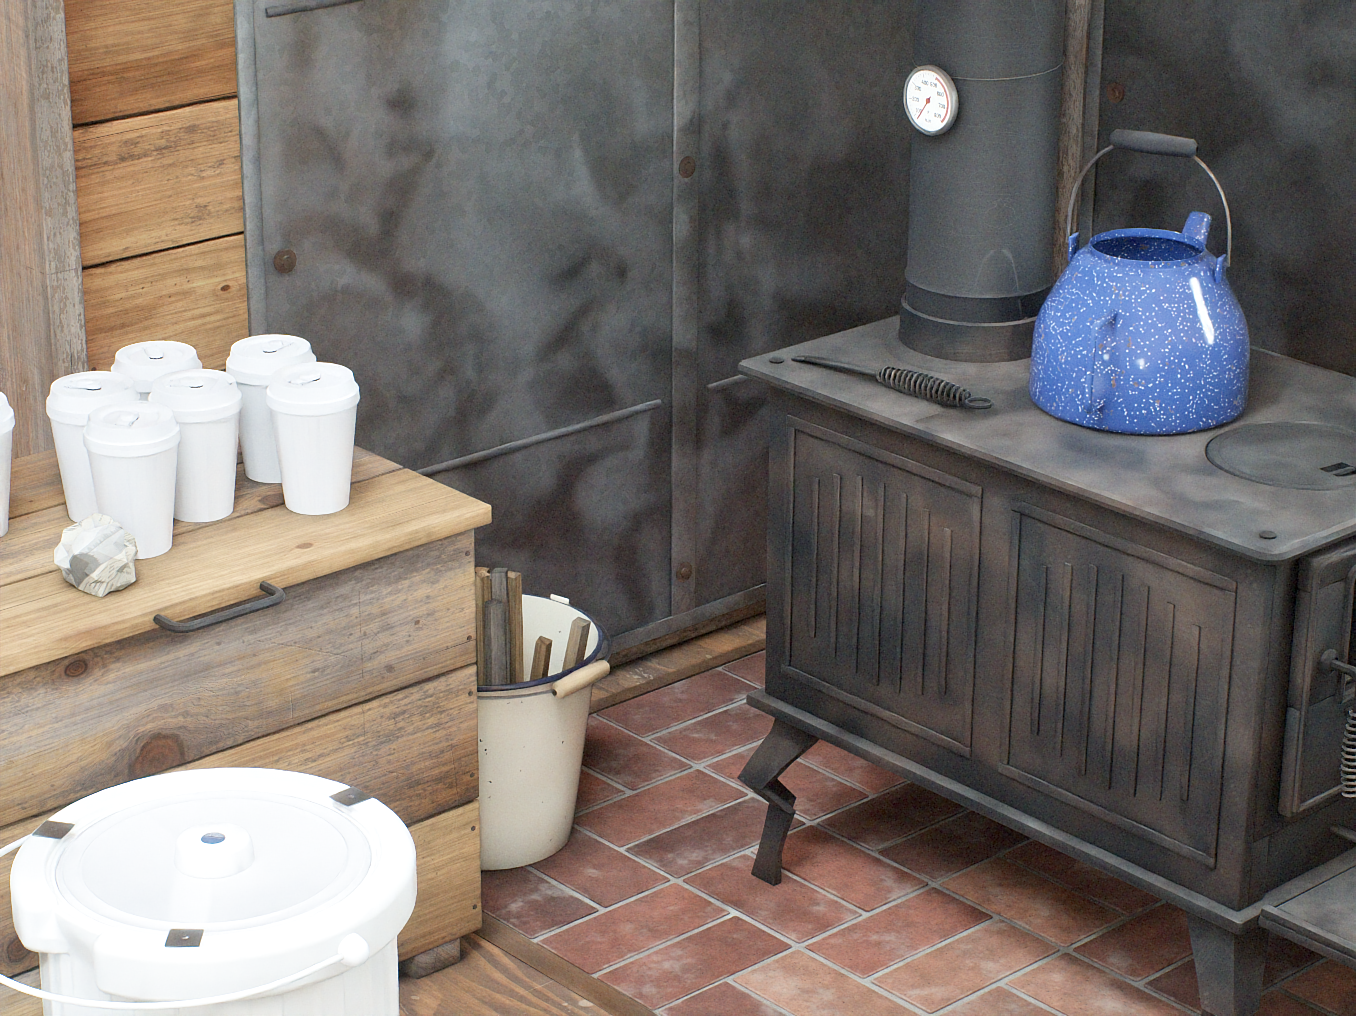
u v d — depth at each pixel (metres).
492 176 3.650
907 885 3.509
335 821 2.732
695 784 3.741
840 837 3.622
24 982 2.964
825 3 3.940
